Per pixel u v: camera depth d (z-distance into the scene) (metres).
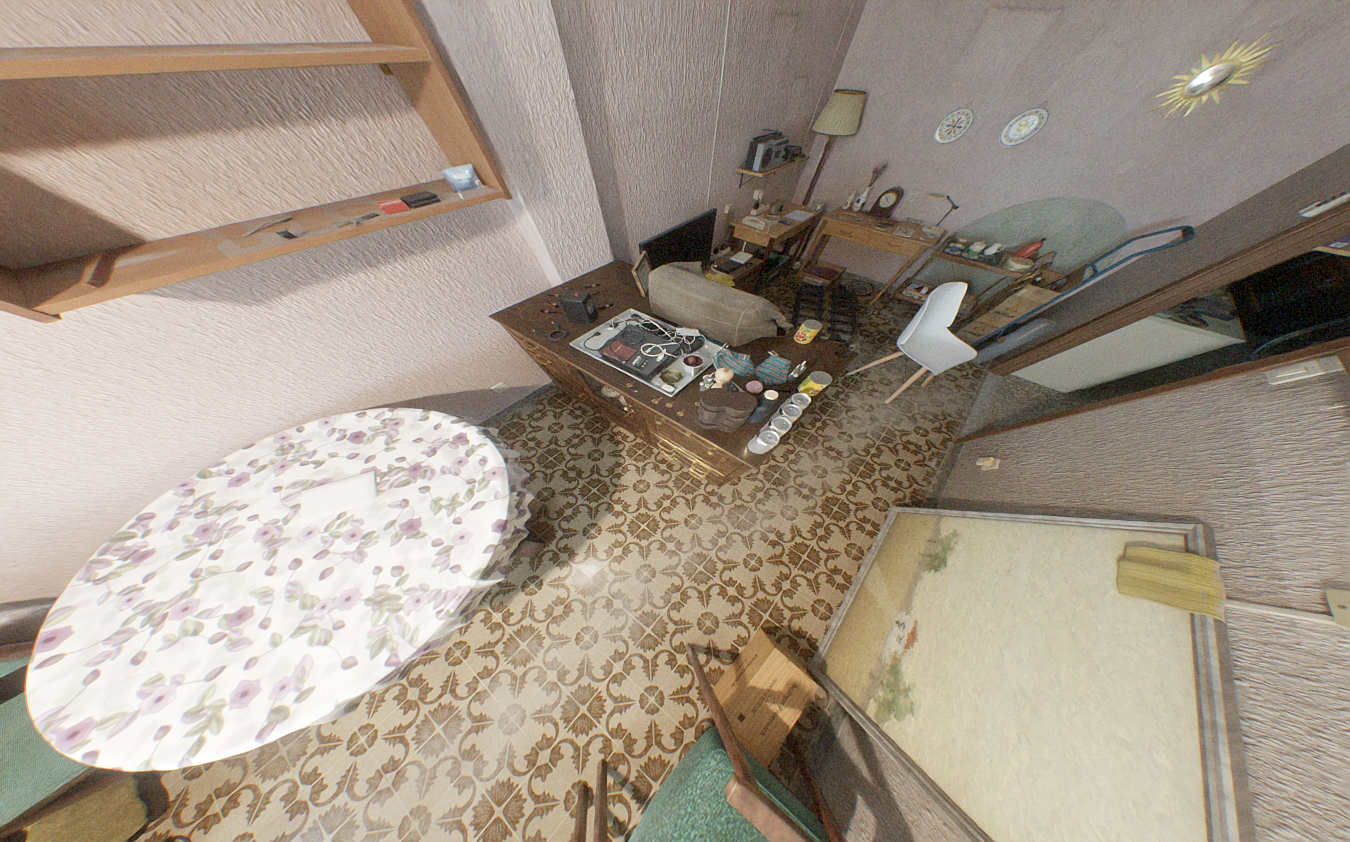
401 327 1.122
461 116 0.704
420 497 0.923
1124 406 1.168
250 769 1.023
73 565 0.925
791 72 1.633
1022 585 0.913
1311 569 0.585
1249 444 0.796
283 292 0.840
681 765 0.809
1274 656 0.547
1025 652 0.788
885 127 2.020
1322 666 0.508
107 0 0.477
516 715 1.117
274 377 0.957
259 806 0.977
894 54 1.758
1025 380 2.235
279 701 0.649
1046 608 0.828
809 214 2.309
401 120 0.777
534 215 1.087
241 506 0.893
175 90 0.559
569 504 1.593
